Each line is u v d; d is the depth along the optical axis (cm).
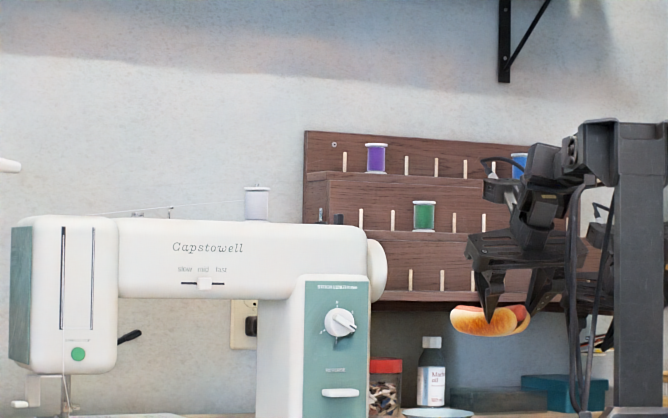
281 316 167.3
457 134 218.2
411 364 213.6
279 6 204.8
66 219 152.6
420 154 213.5
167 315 195.9
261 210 170.2
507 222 210.8
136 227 156.3
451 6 218.3
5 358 185.2
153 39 195.8
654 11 237.1
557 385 209.0
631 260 120.2
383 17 212.7
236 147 201.2
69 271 151.9
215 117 199.8
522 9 224.4
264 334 171.7
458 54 218.7
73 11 190.5
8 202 185.9
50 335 150.7
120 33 193.6
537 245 162.4
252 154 202.3
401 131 213.7
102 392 191.3
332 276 166.6
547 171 148.2
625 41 234.0
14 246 157.8
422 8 215.9
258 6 203.3
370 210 200.2
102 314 153.5
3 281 185.3
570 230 124.2
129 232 155.8
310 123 206.7
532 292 169.3
